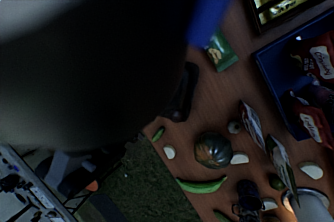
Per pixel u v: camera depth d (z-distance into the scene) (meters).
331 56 0.282
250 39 0.433
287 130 0.497
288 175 0.396
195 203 0.784
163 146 0.701
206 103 0.552
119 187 2.259
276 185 0.528
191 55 0.503
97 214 2.891
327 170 0.505
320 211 0.489
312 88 0.404
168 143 0.684
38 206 1.640
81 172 0.085
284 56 0.420
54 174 0.077
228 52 0.412
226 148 0.490
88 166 0.086
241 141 0.565
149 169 1.874
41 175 0.078
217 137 0.506
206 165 0.516
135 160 1.894
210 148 0.493
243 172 0.615
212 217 0.785
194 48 0.491
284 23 0.395
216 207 0.746
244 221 0.649
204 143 0.507
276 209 0.634
